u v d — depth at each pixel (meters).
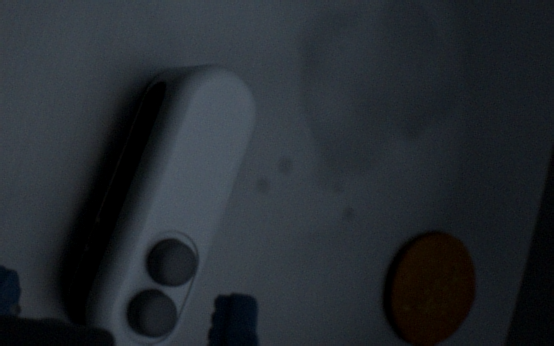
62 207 0.297
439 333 0.350
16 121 0.292
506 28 0.373
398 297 0.342
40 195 0.294
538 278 1.537
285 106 0.329
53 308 0.295
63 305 0.296
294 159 0.330
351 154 0.340
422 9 0.355
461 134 0.361
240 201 0.322
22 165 0.292
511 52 0.374
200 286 0.315
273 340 0.326
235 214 0.321
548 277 1.548
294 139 0.330
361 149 0.342
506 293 0.370
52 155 0.296
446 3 0.360
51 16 0.297
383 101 0.346
